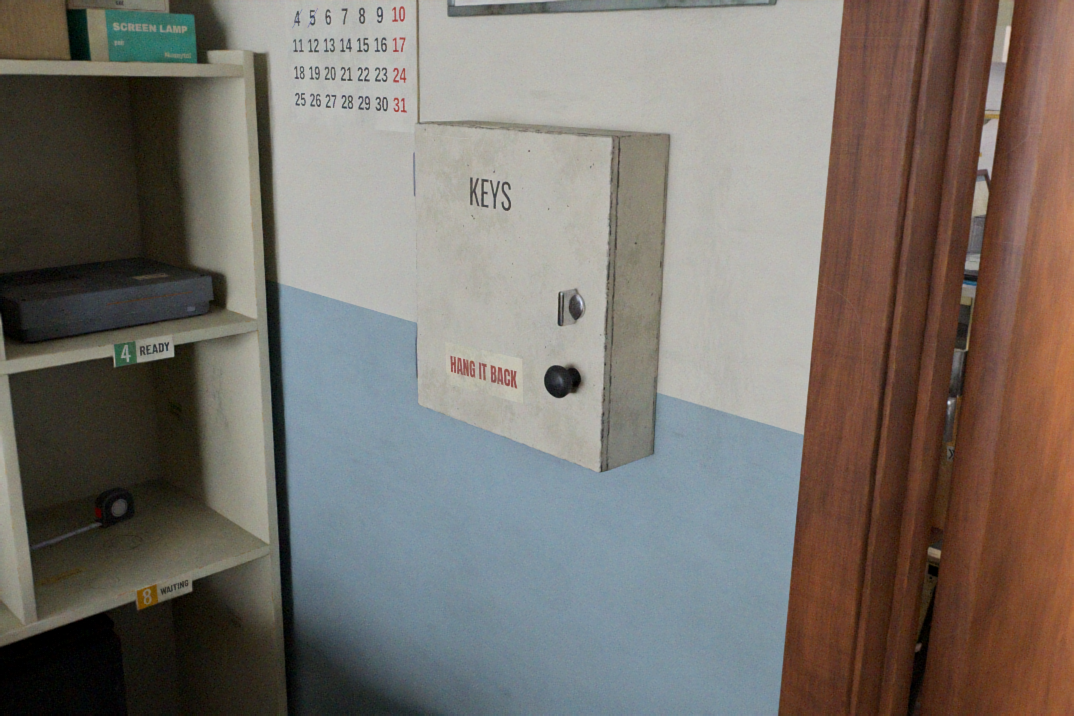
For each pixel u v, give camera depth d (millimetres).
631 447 1079
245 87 1494
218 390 1720
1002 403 965
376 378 1464
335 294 1503
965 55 853
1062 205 970
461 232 1140
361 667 1634
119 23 1437
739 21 943
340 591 1640
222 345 1681
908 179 853
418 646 1506
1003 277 944
